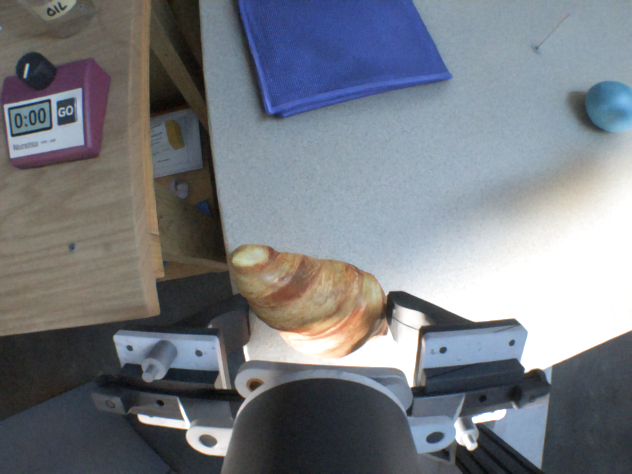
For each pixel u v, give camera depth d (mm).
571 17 385
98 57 212
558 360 326
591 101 333
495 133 357
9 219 196
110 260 194
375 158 350
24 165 191
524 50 374
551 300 334
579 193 350
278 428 75
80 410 850
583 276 338
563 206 348
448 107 359
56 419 745
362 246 338
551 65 372
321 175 347
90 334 1049
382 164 349
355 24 344
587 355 1064
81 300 190
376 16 346
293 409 81
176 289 1076
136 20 223
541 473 345
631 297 335
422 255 338
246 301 182
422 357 122
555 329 330
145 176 290
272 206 342
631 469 1008
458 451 497
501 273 337
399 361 325
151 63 777
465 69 366
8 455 585
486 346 120
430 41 342
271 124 353
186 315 1067
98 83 190
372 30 344
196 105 766
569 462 1009
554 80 369
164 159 868
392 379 101
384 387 97
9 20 217
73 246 194
